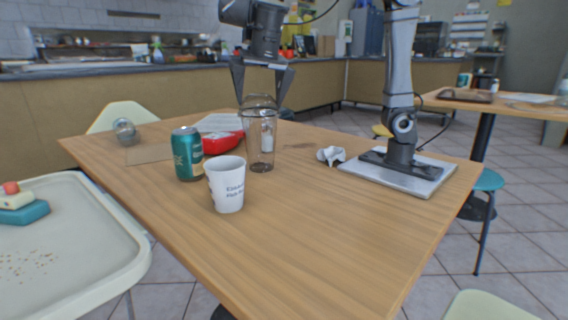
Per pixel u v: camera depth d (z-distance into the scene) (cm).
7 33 332.6
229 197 49.4
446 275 133.2
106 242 41.1
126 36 423.1
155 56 256.2
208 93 268.0
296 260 39.6
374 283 35.7
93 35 392.9
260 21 55.4
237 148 83.6
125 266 34.5
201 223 48.0
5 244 40.8
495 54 500.0
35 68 189.7
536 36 497.3
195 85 255.9
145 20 438.5
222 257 40.2
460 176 65.0
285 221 48.5
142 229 93.9
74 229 44.1
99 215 47.7
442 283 128.7
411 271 37.6
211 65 260.1
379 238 44.1
